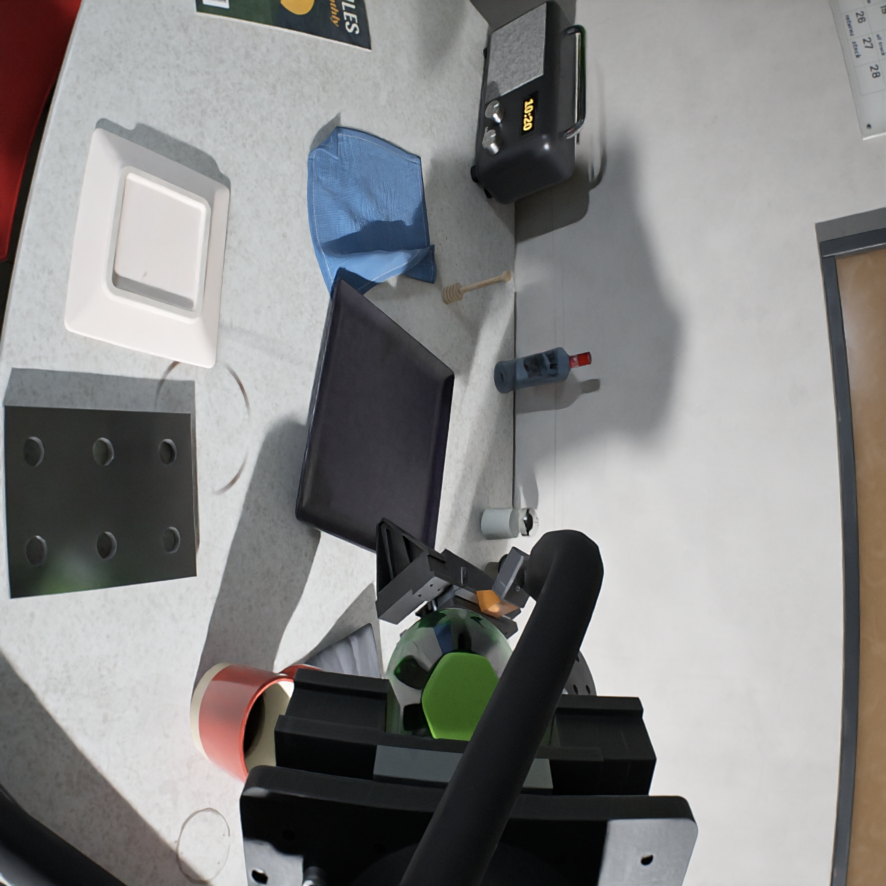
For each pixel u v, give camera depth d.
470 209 0.910
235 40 0.586
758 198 0.758
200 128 0.550
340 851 0.119
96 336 0.455
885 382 0.619
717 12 0.825
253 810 0.117
